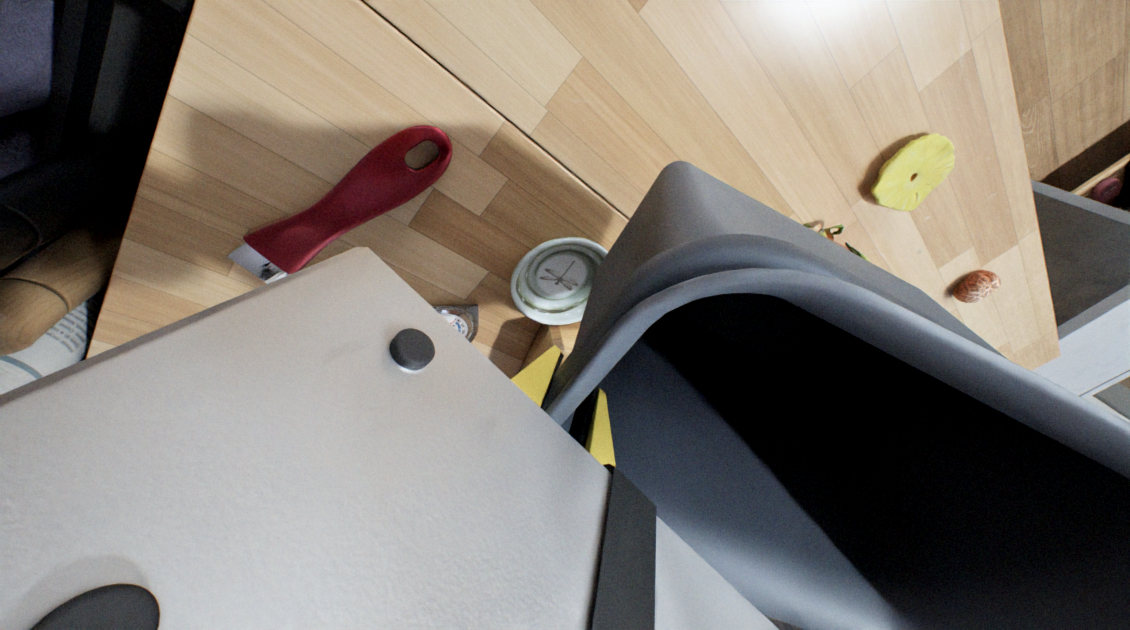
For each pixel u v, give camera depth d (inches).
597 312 6.40
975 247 16.90
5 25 9.66
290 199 10.63
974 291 17.73
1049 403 2.81
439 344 2.26
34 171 9.71
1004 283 18.98
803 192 13.47
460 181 11.15
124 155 11.56
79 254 11.36
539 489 2.11
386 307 2.16
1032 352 24.19
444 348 2.27
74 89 10.51
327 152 10.06
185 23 10.70
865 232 15.20
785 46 10.36
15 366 11.00
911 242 16.01
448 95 9.72
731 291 2.76
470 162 10.86
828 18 10.10
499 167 11.09
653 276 3.27
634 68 10.06
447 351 2.27
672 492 6.16
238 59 8.56
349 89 9.28
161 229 10.53
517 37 9.20
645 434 6.59
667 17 9.47
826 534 6.88
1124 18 49.15
